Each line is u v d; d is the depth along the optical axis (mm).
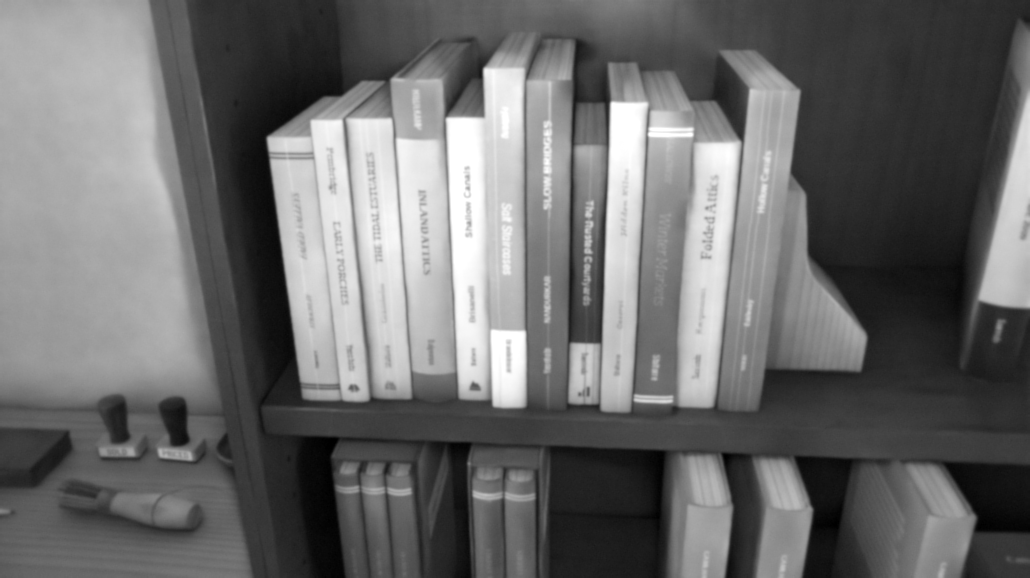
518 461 607
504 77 454
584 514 887
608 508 881
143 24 744
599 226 492
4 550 703
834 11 661
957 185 708
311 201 495
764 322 506
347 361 538
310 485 659
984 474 822
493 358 528
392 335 533
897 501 608
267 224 557
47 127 792
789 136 459
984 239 569
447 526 751
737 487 668
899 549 602
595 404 542
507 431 537
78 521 735
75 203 822
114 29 748
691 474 601
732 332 510
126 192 813
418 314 524
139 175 804
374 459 612
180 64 450
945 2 651
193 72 451
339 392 550
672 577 647
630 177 470
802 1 660
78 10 744
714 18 671
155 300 860
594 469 862
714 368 526
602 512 883
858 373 574
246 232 523
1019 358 589
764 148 462
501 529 615
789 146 461
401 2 688
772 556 576
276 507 586
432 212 495
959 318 631
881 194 717
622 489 869
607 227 485
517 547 617
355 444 629
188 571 678
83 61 763
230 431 547
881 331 629
